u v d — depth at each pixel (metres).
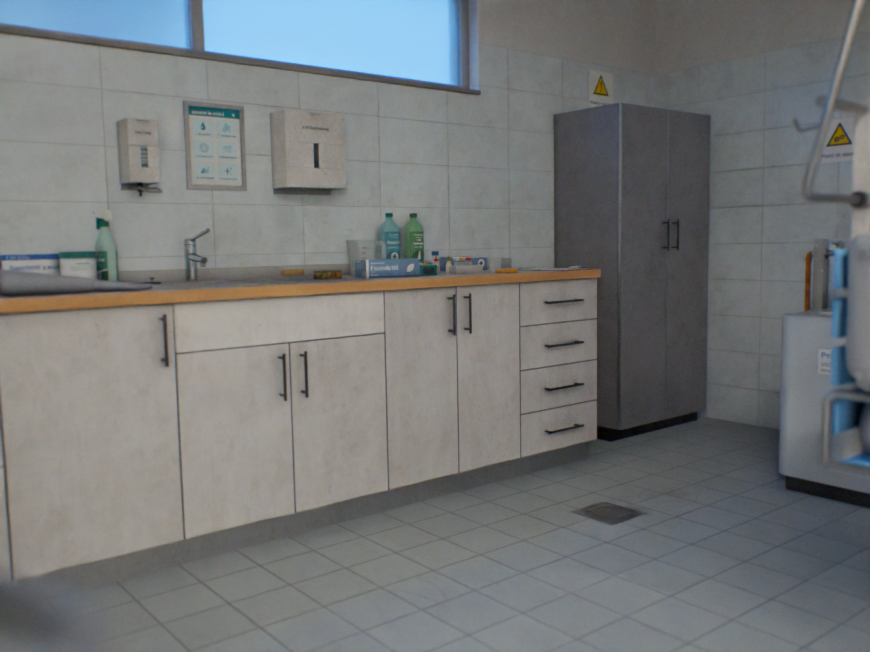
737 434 4.342
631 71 4.743
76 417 2.404
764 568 2.577
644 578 2.517
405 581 2.528
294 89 3.414
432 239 3.918
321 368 2.910
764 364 4.472
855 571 2.541
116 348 2.462
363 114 3.632
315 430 2.911
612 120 4.070
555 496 3.343
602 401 4.255
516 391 3.519
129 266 3.042
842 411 1.968
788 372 3.297
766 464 3.758
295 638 2.173
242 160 3.279
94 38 2.898
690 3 4.658
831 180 4.115
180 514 2.621
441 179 3.928
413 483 3.202
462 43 4.037
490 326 3.401
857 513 3.072
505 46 4.127
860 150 2.048
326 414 2.935
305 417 2.882
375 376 3.057
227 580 2.560
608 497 3.317
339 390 2.962
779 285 4.371
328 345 2.921
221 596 2.443
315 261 3.530
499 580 2.522
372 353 3.041
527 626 2.217
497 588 2.464
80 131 2.905
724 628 2.185
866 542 2.779
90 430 2.431
